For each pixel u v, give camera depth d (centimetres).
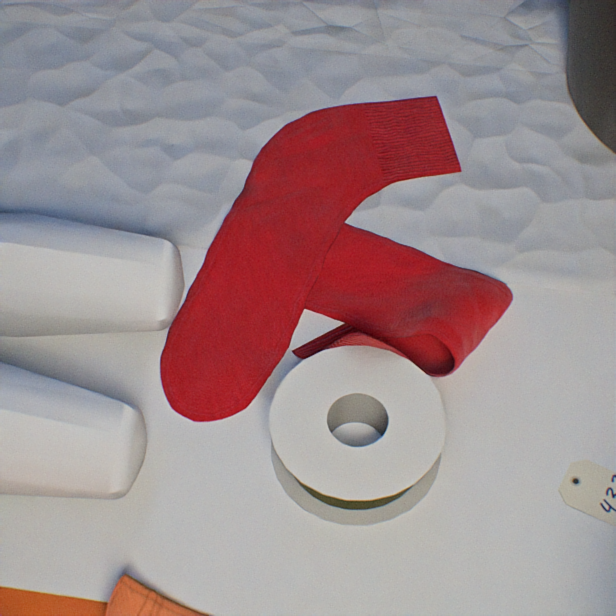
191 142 69.8
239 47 74.0
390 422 56.9
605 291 63.9
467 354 60.5
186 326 62.9
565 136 69.9
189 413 60.2
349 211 66.7
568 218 66.6
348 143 69.3
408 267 64.6
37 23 75.3
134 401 60.8
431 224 66.4
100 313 59.1
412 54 73.5
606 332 62.8
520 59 73.3
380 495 54.8
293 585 55.4
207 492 58.0
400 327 61.7
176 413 60.4
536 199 67.3
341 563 56.0
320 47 73.9
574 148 69.4
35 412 54.0
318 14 75.5
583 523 57.0
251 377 60.9
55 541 56.7
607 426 59.8
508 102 71.3
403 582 55.5
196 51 73.8
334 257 64.9
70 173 68.6
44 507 57.6
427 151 69.0
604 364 61.8
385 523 57.1
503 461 58.8
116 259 58.8
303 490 57.9
